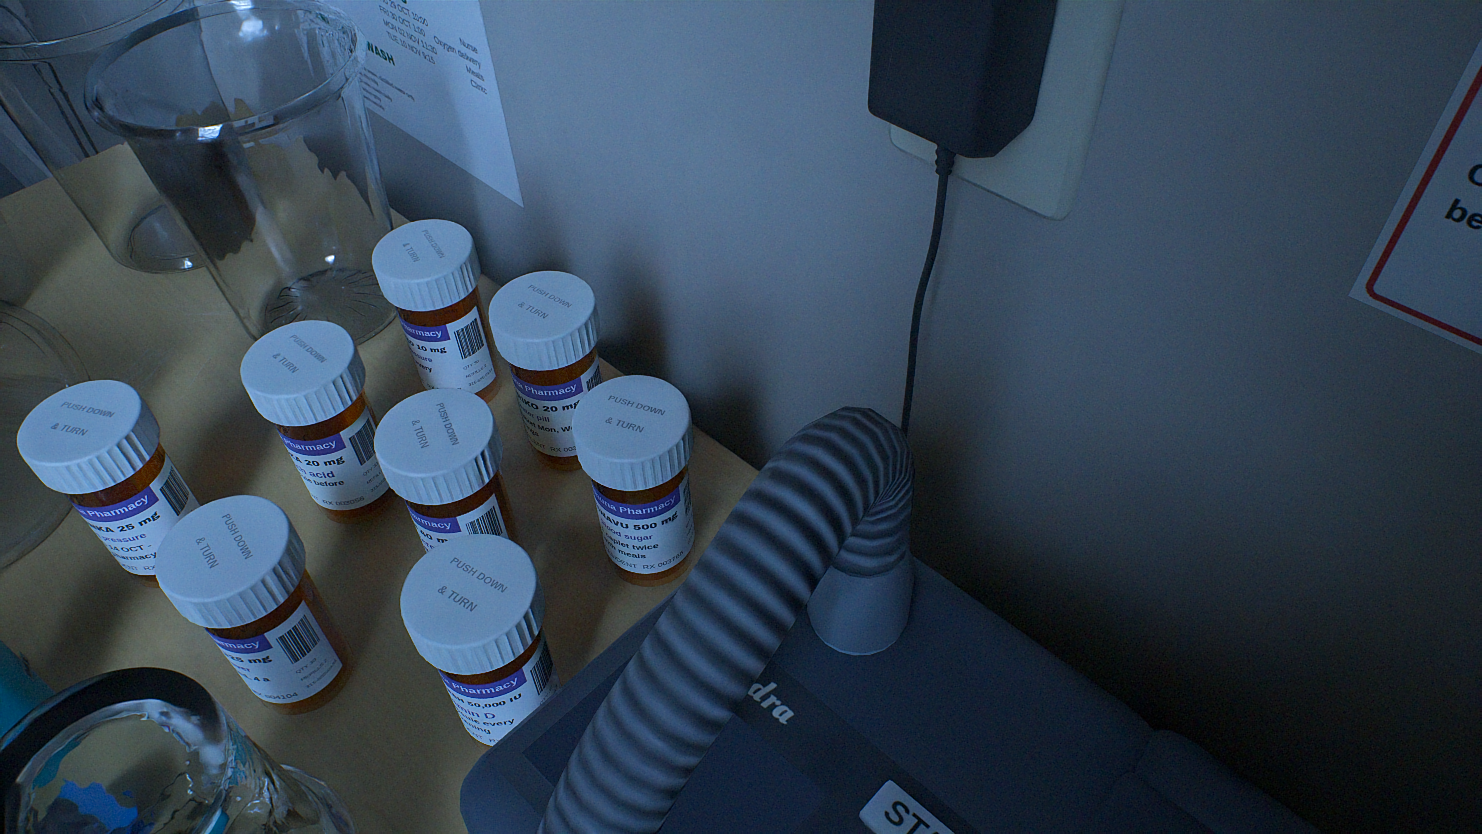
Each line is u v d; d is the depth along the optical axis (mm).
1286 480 324
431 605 330
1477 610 301
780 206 426
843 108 370
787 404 507
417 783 380
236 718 399
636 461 370
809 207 414
